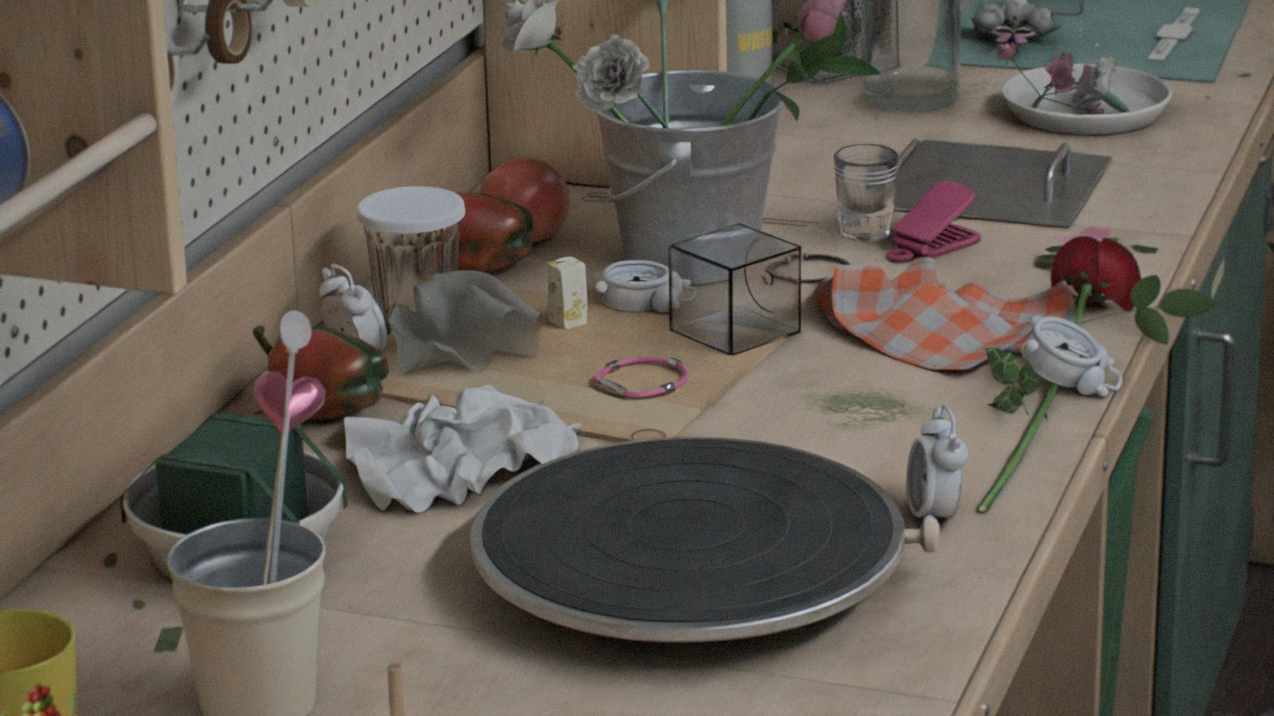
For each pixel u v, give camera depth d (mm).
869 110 3059
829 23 2633
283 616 1907
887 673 1993
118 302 2284
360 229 2630
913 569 2129
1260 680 3795
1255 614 3955
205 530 1967
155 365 2296
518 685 1990
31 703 1775
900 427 2350
